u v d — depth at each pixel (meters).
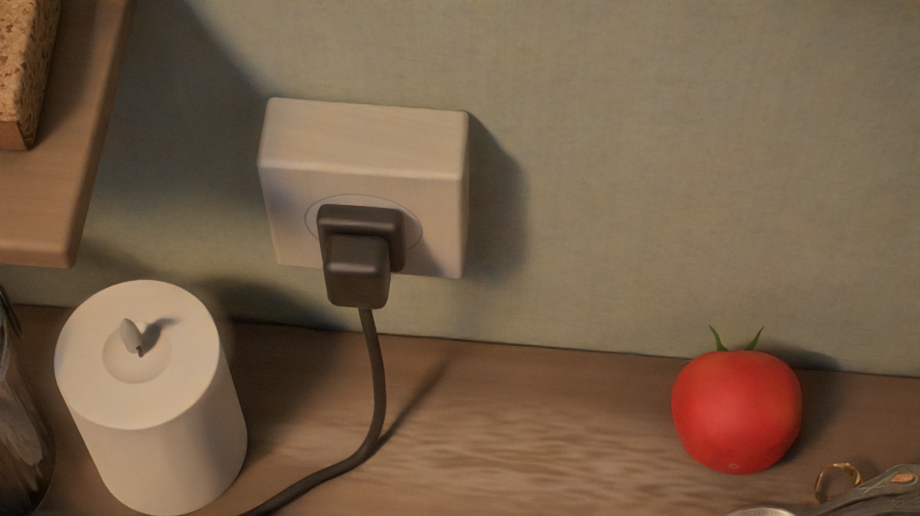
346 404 0.838
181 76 0.683
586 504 0.810
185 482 0.779
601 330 0.840
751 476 0.816
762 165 0.698
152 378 0.732
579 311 0.824
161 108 0.705
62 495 0.815
